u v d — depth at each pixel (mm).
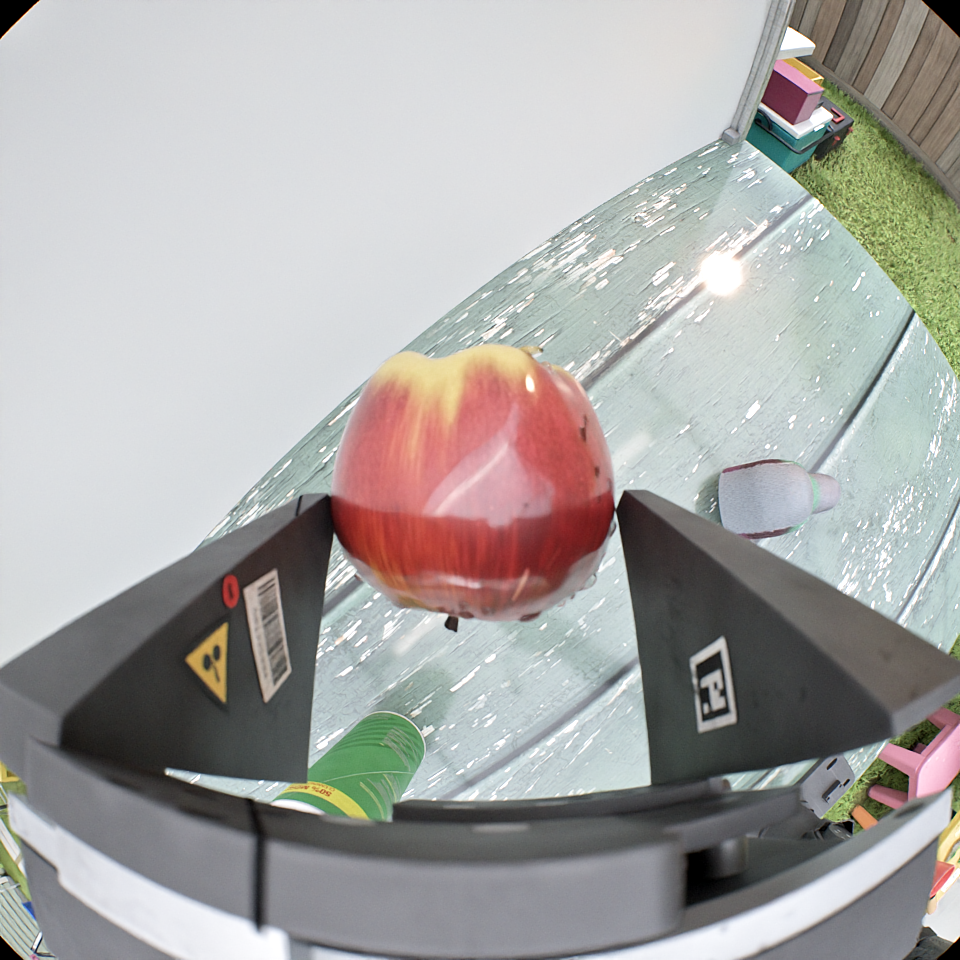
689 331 390
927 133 822
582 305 404
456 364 103
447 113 207
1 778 883
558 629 369
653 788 66
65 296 133
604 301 402
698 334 388
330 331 321
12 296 104
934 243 1013
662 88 277
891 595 330
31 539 207
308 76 135
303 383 349
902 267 1037
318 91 146
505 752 358
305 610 97
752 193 403
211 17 74
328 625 389
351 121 176
